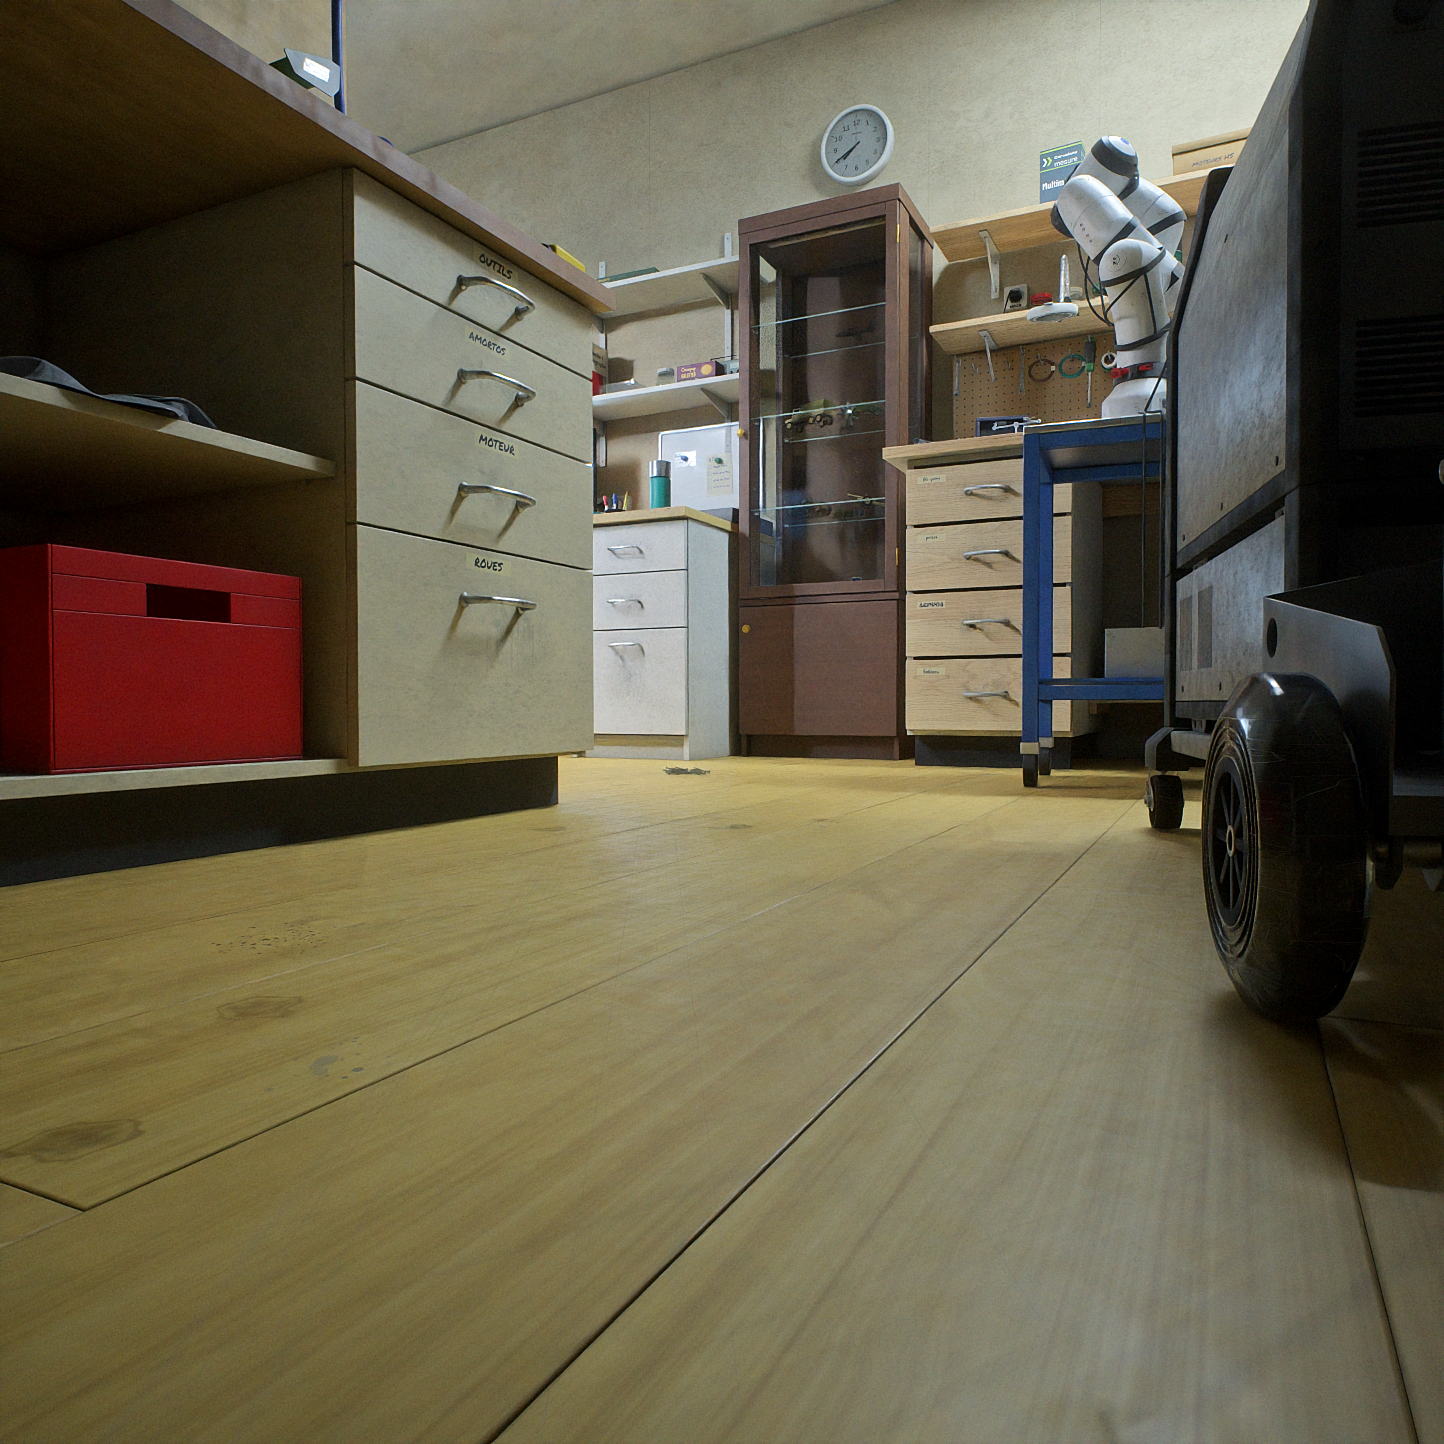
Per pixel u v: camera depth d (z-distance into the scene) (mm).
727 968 667
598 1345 276
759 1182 369
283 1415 248
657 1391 257
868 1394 256
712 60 3752
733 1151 395
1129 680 2036
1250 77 2984
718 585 3257
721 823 1474
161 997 603
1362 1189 363
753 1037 529
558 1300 296
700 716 3154
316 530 1301
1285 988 507
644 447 3909
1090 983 630
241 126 1184
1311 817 482
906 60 3433
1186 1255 320
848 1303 295
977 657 3306
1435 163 812
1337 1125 418
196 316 1394
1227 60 3009
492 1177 373
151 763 1078
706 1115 429
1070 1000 594
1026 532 2089
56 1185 367
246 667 1180
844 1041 523
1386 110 818
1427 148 820
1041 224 3100
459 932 773
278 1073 479
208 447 1137
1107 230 2179
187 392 1405
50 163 1264
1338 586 711
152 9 996
